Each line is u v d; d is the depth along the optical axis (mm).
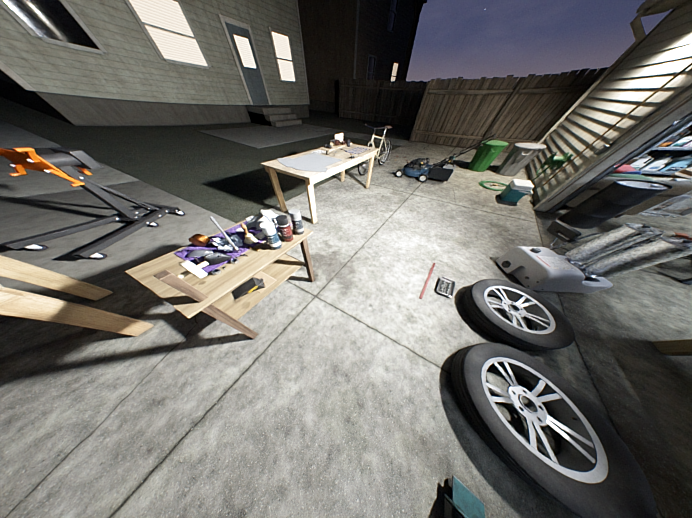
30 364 1261
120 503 912
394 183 3832
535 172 4082
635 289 1924
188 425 1047
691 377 1397
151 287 852
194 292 753
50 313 1000
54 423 1079
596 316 1667
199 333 1376
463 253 2206
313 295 1653
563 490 862
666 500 1023
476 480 969
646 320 1679
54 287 1371
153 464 969
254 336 1342
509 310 1489
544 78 5006
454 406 1139
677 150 4334
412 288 1768
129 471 961
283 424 1047
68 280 1396
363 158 2769
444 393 1178
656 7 3434
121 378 1192
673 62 2649
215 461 967
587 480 900
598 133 2942
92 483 949
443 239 2404
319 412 1083
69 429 1061
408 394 1161
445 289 1768
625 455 956
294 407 1094
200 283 875
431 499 923
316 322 1464
